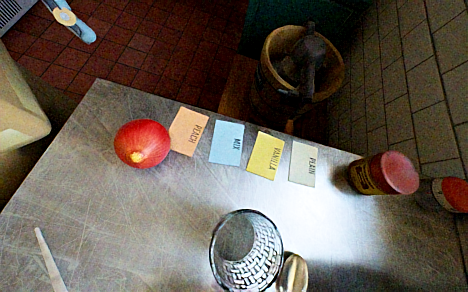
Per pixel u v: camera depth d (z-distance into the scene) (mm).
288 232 303
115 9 1467
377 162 304
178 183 293
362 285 299
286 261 277
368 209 347
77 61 1260
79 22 195
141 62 1356
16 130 245
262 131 356
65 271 234
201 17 1631
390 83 635
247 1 1831
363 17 909
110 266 243
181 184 294
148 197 278
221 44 1573
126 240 255
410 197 375
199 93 1369
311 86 536
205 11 1665
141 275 246
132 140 231
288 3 763
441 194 334
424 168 464
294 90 572
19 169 350
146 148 234
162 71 1367
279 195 320
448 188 329
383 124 615
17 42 1222
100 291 234
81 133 289
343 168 366
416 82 548
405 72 595
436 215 373
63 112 521
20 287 222
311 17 793
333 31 828
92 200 263
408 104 552
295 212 316
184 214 280
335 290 288
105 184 272
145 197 277
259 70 668
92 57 1291
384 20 758
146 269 249
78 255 241
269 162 335
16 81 271
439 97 479
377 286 304
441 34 523
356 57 868
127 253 251
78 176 269
